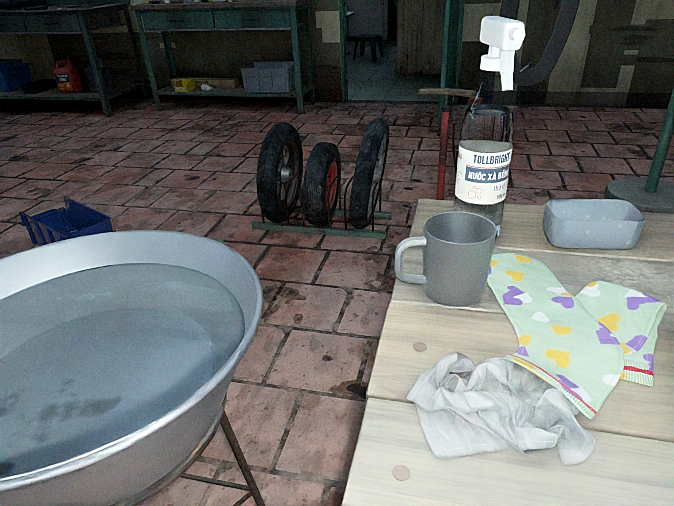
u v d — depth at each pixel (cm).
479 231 58.8
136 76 482.3
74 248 95.7
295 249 220.7
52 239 215.0
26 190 293.1
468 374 47.7
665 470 38.4
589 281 60.7
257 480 122.3
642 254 65.6
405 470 39.0
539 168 293.1
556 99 407.0
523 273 62.2
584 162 298.7
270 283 197.8
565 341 50.6
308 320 176.3
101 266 97.3
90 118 432.8
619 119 371.8
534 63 397.7
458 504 36.6
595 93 398.3
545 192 263.3
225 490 120.2
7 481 50.2
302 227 232.3
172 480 72.3
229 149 345.0
